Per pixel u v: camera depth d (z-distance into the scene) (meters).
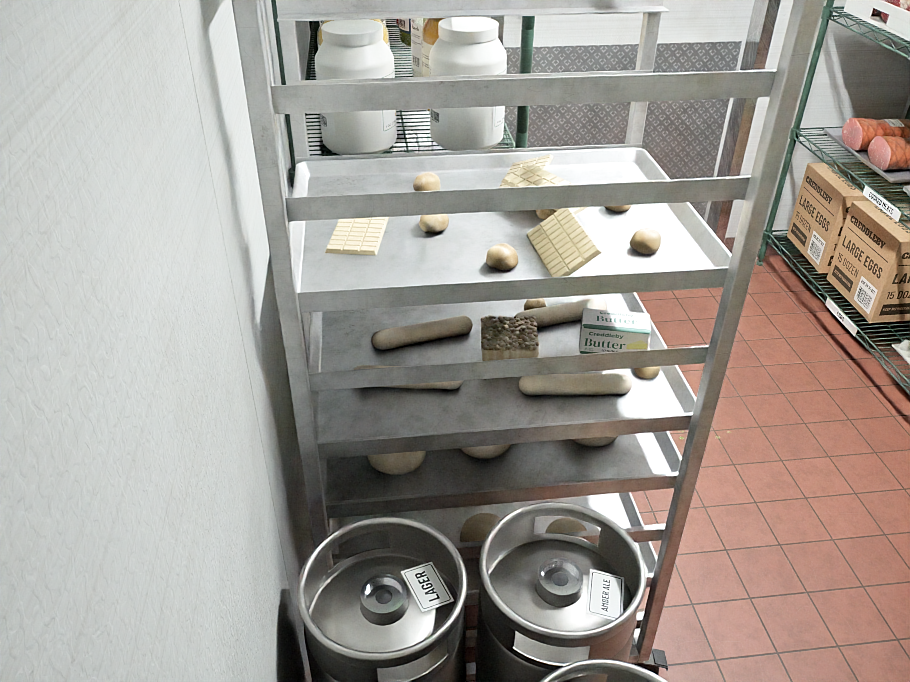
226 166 0.889
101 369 0.445
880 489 2.268
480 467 1.410
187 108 0.709
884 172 2.640
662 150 3.161
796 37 0.905
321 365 1.424
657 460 1.428
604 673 0.977
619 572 1.170
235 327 0.880
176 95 0.670
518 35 2.830
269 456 1.078
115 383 0.468
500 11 1.308
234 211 0.923
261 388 1.045
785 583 1.999
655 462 1.424
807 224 3.022
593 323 1.426
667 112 3.069
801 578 2.012
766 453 2.386
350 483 1.376
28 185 0.365
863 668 1.809
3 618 0.315
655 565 1.499
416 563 1.175
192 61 0.743
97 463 0.430
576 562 1.154
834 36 2.857
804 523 2.161
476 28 1.511
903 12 2.373
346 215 0.995
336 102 0.910
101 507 0.431
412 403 1.340
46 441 0.366
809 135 2.998
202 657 0.634
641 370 1.390
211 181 0.797
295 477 1.374
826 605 1.946
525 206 1.018
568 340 1.494
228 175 0.899
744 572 2.026
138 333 0.519
